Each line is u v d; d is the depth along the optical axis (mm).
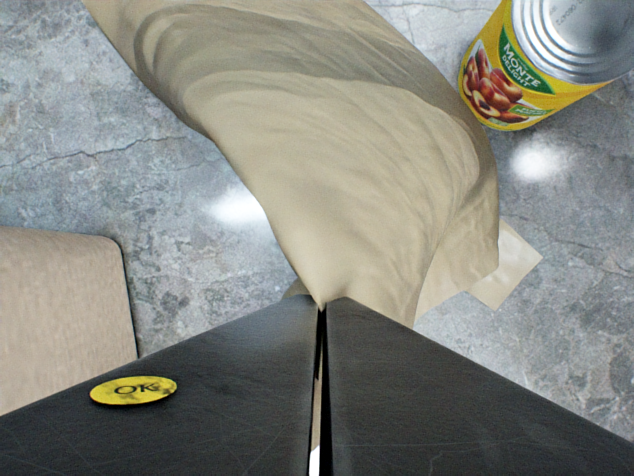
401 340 54
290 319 64
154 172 324
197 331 329
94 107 323
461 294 319
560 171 312
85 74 322
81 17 320
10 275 196
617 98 308
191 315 328
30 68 324
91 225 328
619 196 311
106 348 273
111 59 321
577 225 313
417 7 310
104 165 325
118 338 291
